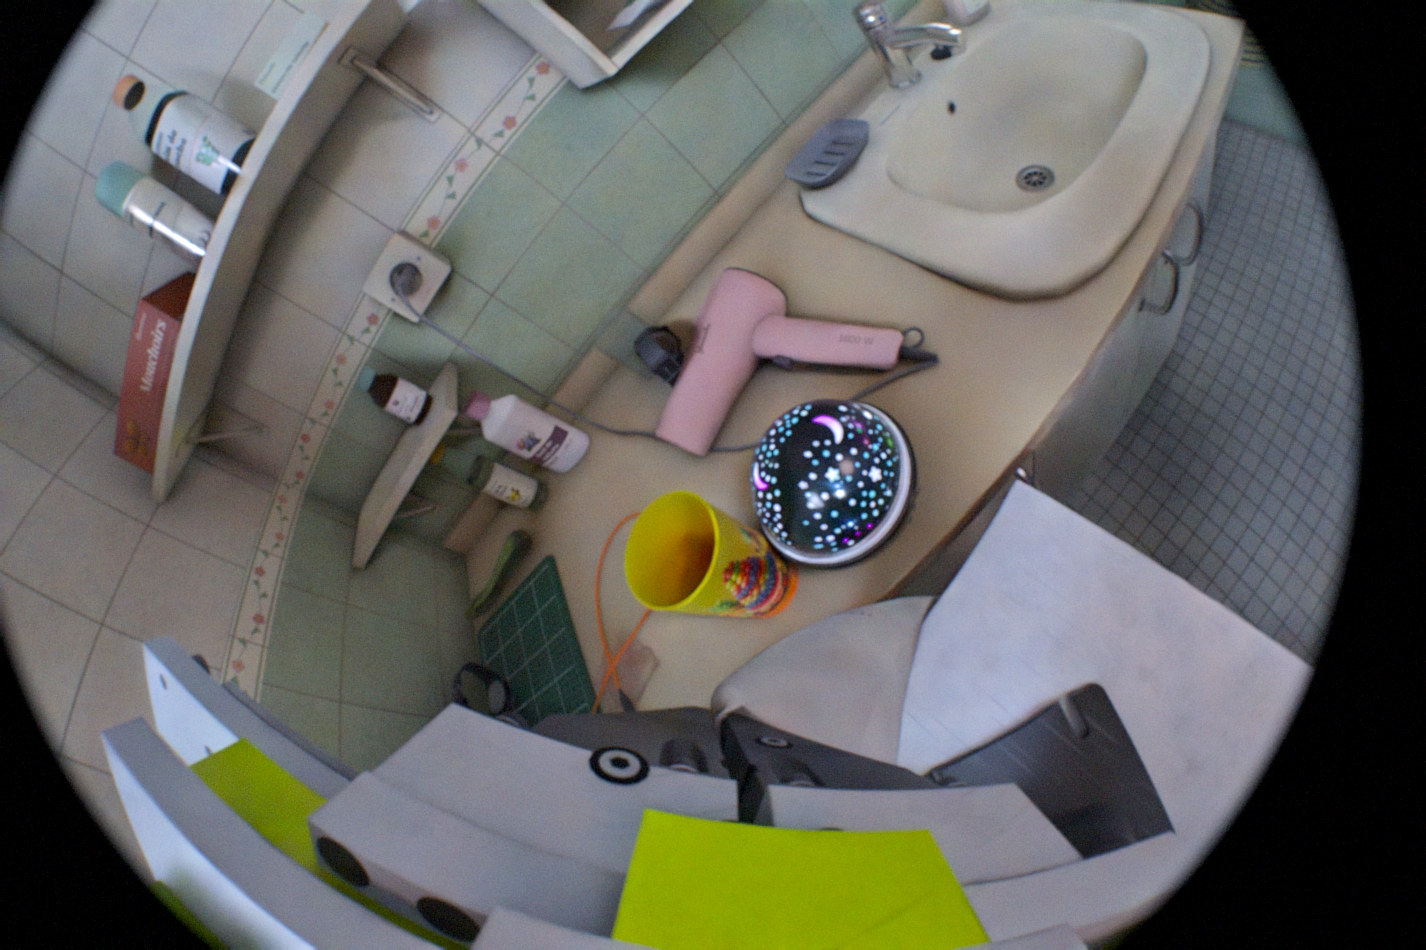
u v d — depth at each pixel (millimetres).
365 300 492
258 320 437
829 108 553
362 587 553
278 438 526
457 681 479
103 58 167
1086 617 175
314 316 471
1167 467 620
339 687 410
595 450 620
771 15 463
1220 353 570
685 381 445
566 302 604
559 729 62
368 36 278
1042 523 218
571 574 541
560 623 510
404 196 447
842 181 492
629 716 82
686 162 553
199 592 340
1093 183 261
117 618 231
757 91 524
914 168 491
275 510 516
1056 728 153
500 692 503
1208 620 119
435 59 374
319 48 231
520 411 560
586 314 625
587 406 685
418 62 368
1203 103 184
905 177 486
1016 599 211
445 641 595
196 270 365
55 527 208
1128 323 367
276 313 445
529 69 420
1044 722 159
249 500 487
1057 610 190
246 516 467
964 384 315
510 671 533
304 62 231
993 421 287
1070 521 205
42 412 241
